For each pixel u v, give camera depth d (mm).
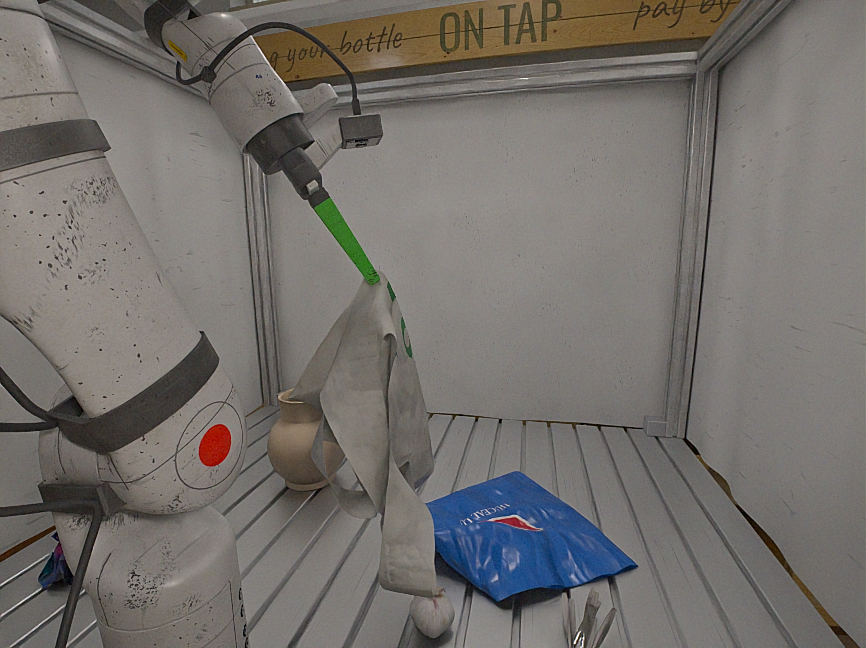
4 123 149
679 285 866
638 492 712
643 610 473
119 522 268
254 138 385
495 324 1007
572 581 516
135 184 753
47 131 159
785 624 444
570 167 908
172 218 832
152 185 785
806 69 525
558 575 513
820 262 504
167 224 820
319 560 562
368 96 933
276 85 379
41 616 461
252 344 1105
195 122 881
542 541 545
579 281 950
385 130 985
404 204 1007
